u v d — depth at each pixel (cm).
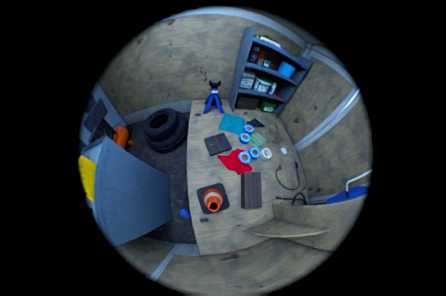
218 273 20.8
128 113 89.1
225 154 85.9
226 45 49.5
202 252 43.5
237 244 51.0
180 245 54.3
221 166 80.4
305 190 79.8
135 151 94.8
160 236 56.8
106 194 11.7
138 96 75.2
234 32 33.2
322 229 16.2
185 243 60.4
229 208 65.7
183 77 80.2
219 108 104.3
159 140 85.4
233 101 101.8
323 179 59.8
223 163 80.9
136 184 36.5
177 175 94.5
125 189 25.9
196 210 61.2
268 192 75.2
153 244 40.5
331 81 26.1
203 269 24.1
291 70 55.8
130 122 107.9
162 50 35.7
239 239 53.5
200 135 91.0
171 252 38.6
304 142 90.6
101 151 12.8
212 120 102.0
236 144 92.3
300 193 74.7
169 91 91.9
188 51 49.2
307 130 81.7
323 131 59.1
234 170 78.4
